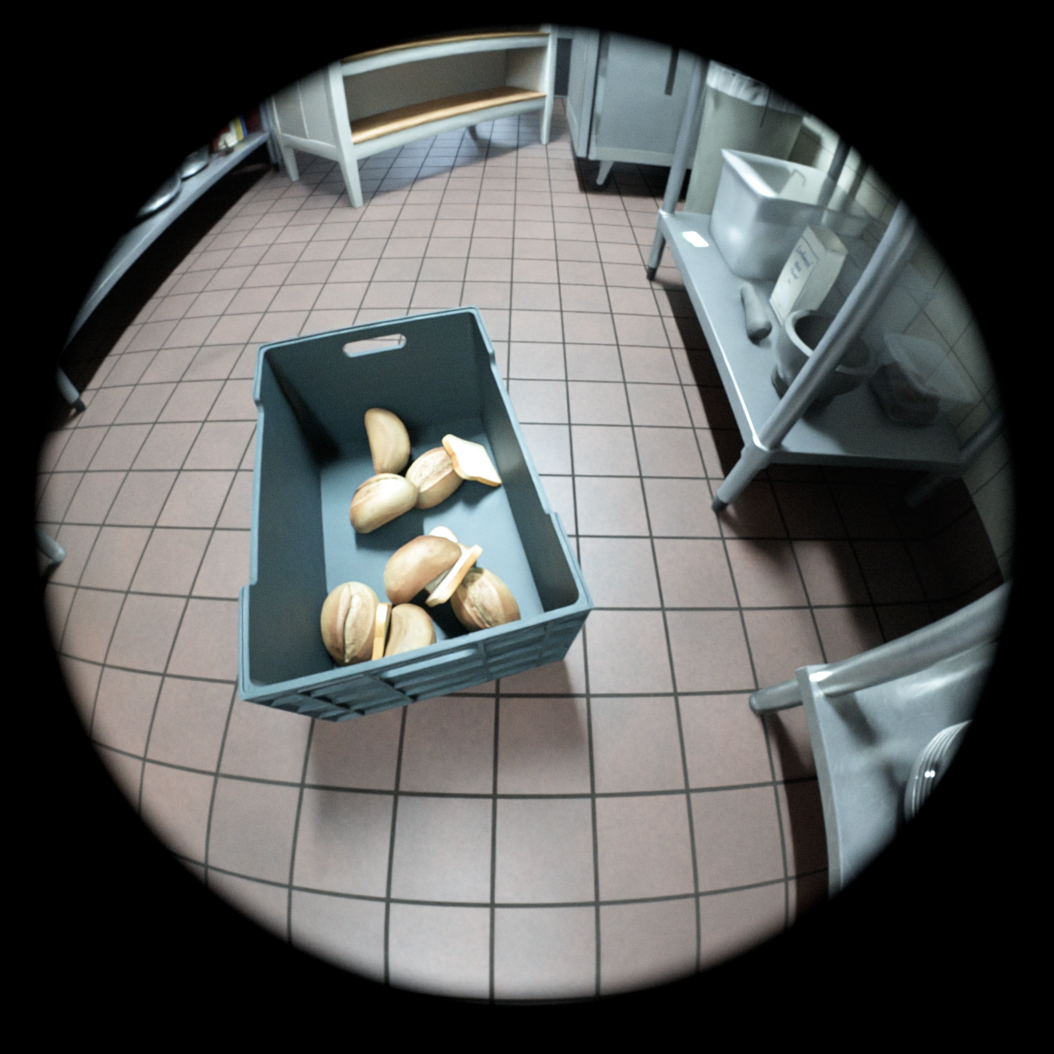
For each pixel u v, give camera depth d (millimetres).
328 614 672
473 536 844
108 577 772
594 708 695
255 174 1883
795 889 548
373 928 519
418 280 1318
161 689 672
